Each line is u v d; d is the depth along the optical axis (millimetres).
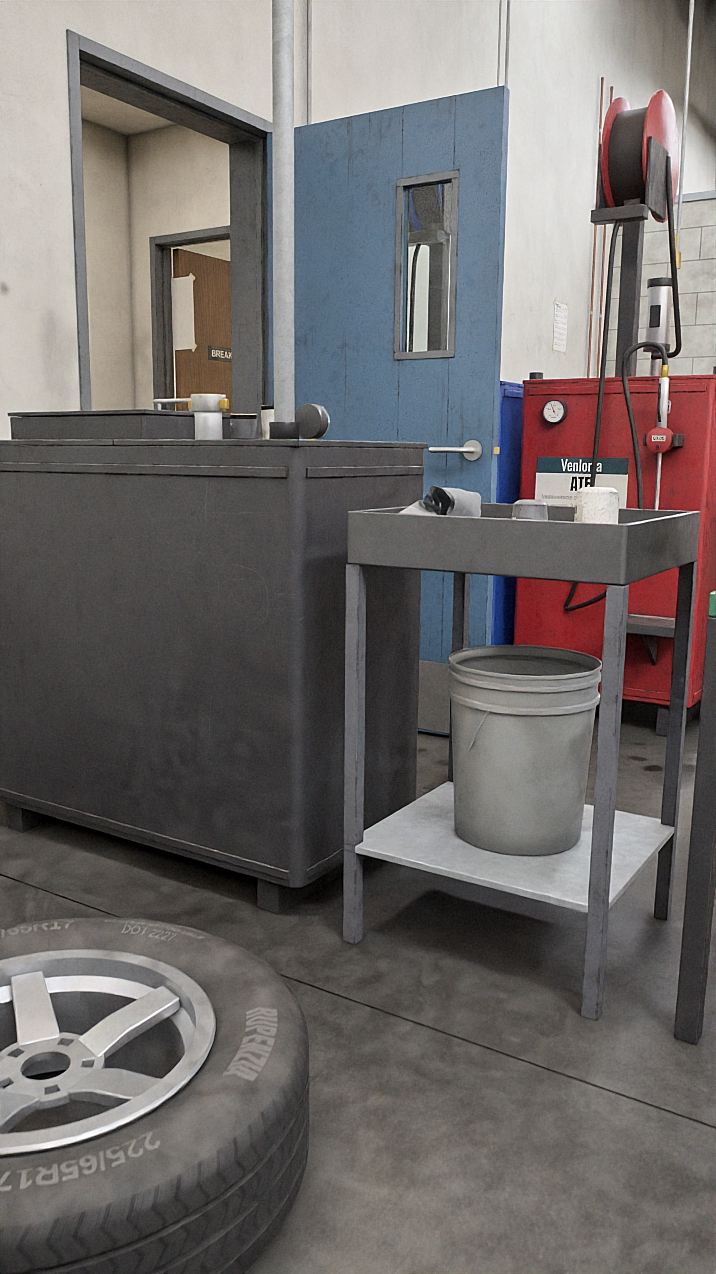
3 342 2676
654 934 2071
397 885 2298
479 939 2045
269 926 2093
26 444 2315
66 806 2442
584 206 6122
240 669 2069
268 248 3560
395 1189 1344
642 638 3338
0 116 2587
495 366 3169
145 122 5185
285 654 1998
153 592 2169
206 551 2068
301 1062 1298
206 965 1512
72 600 2313
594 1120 1488
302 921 2117
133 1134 1132
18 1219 1010
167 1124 1140
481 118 3062
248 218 3646
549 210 5674
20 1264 999
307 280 3493
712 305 6329
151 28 2992
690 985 1668
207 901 2207
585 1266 1216
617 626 1619
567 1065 1623
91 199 5247
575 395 3486
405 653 2356
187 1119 1148
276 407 2000
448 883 2311
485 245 3121
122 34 2900
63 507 2281
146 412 2217
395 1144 1433
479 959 1964
